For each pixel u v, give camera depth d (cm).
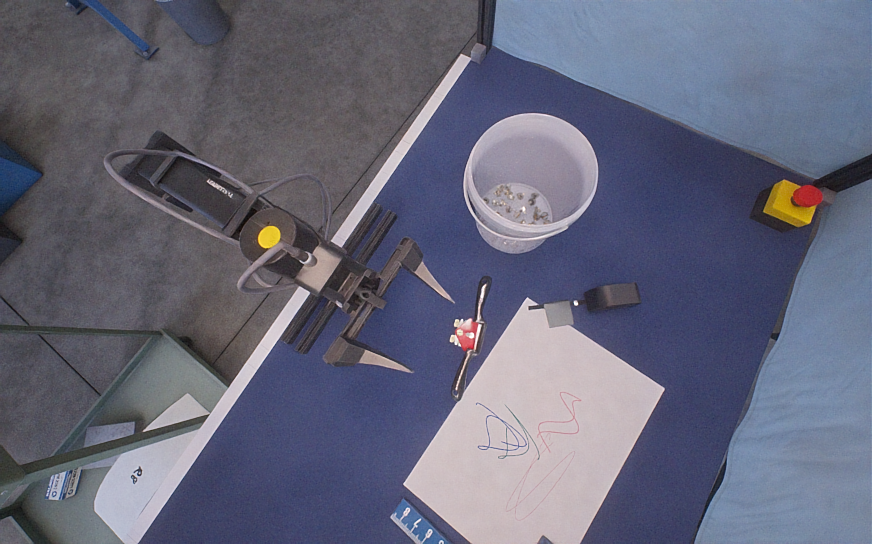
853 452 40.8
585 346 62.0
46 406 147.2
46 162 180.3
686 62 61.1
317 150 170.4
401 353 64.0
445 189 71.9
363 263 67.2
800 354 54.0
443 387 61.9
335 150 169.7
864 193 58.6
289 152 171.3
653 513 54.8
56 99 190.9
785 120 60.7
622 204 68.3
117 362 150.0
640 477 56.2
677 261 64.7
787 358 55.6
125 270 161.0
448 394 61.5
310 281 29.1
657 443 57.3
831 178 63.4
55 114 188.2
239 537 58.1
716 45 56.3
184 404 129.0
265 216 33.0
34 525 123.5
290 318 67.5
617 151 71.3
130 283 159.2
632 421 58.3
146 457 118.8
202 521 59.1
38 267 164.7
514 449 58.5
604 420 58.7
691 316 62.0
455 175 72.6
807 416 48.1
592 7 61.3
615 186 69.4
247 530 58.3
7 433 145.4
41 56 200.1
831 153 61.2
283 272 34.5
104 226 167.9
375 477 59.0
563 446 58.1
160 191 48.9
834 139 59.1
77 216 170.5
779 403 53.0
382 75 179.3
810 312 56.5
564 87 76.2
